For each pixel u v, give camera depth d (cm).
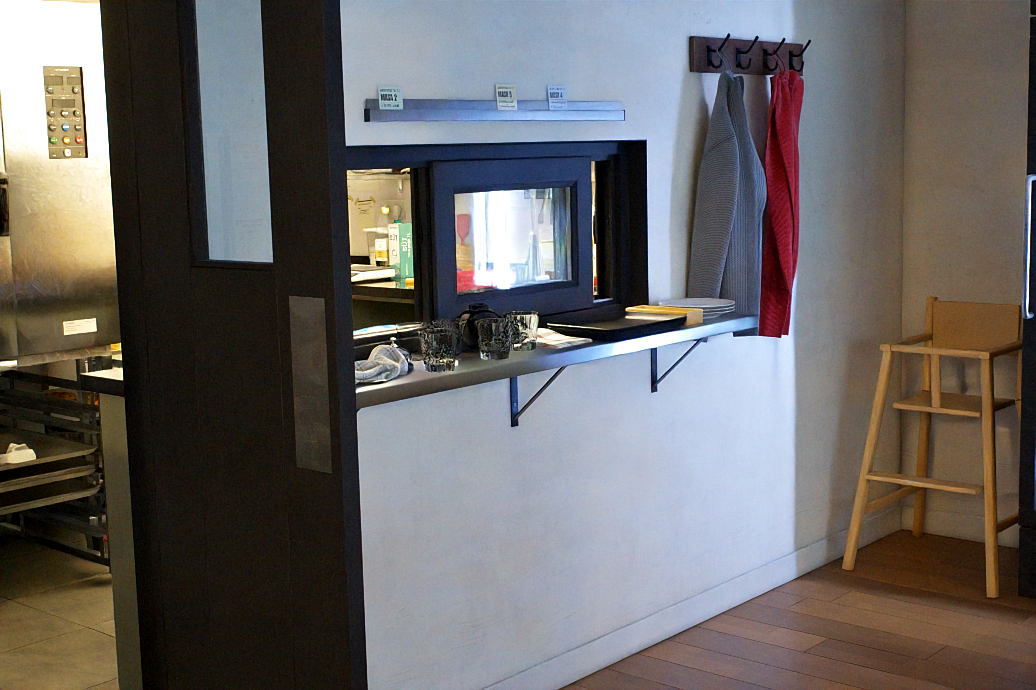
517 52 351.0
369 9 313.5
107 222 461.6
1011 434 496.2
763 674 387.0
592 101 373.2
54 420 495.0
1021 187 483.6
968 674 383.5
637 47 387.4
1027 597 431.6
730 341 432.8
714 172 404.4
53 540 507.5
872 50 486.7
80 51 450.1
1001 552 494.7
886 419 514.2
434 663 344.2
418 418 334.1
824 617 431.9
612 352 346.5
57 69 445.7
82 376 350.2
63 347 453.4
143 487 290.4
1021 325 471.4
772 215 429.2
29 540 518.5
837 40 468.4
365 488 322.9
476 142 342.3
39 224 444.2
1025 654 397.1
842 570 478.4
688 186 410.2
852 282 487.8
